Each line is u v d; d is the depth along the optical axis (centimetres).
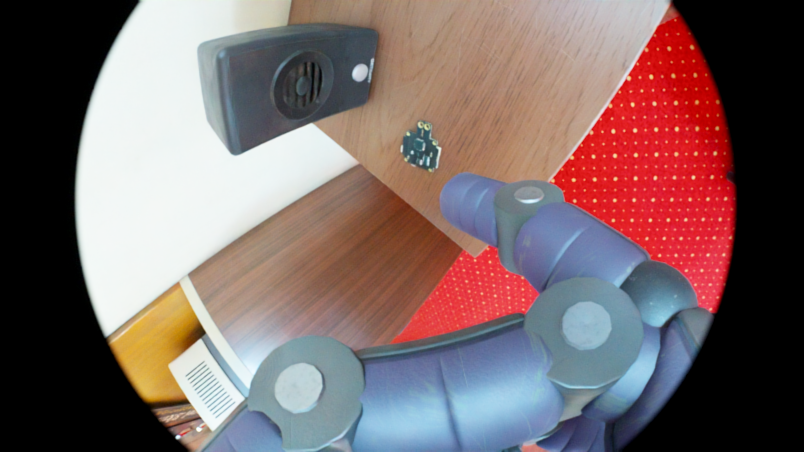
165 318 34.4
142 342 28.2
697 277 39.3
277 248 53.3
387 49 21.3
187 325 43.4
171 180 26.8
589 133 54.2
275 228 56.4
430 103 21.9
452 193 7.7
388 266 60.5
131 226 21.9
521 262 5.0
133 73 13.1
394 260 62.1
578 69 12.7
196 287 38.6
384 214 70.7
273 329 41.1
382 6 18.9
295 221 59.7
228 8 18.7
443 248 69.4
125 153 17.0
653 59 31.7
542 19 12.4
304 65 16.1
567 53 12.6
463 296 121.6
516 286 96.8
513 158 19.7
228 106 12.9
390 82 23.2
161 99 18.7
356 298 52.5
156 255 29.1
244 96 13.4
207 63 11.8
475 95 19.0
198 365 39.3
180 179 28.5
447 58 18.6
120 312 22.5
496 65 16.5
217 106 13.3
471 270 109.0
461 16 15.8
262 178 47.7
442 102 21.1
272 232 55.4
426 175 26.4
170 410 43.9
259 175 46.3
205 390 35.8
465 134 21.4
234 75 11.8
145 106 17.0
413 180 27.8
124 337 22.7
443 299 133.5
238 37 13.3
